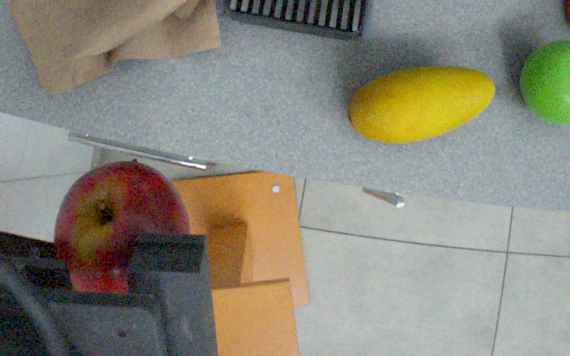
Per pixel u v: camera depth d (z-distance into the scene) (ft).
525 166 1.432
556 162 1.436
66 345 0.293
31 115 1.433
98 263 0.690
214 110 1.460
